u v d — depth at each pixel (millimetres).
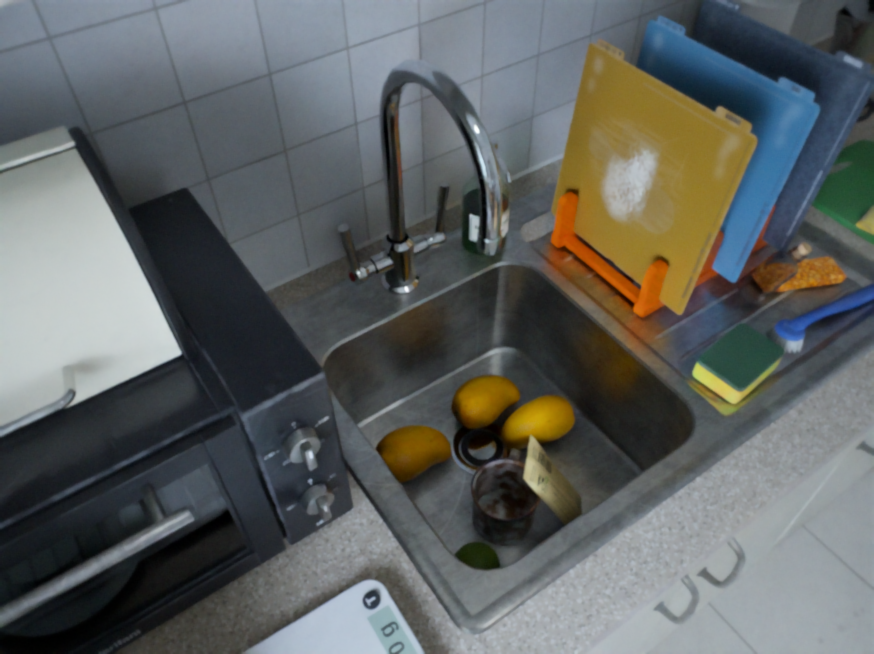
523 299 1067
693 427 842
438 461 987
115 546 505
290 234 964
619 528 756
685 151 831
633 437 982
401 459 948
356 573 732
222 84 775
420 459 958
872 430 1227
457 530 944
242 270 664
